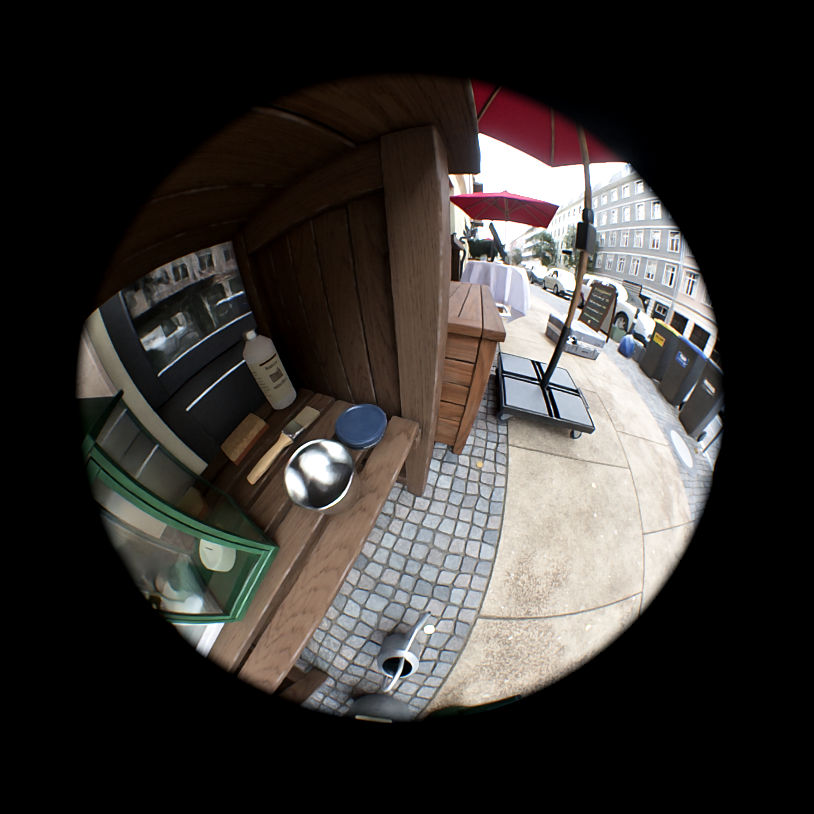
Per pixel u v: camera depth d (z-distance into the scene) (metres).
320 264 0.212
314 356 0.351
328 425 0.320
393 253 0.153
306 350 0.349
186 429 0.358
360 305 0.241
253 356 0.264
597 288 1.588
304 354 0.361
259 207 0.134
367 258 0.184
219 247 0.843
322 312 0.267
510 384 0.826
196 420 0.396
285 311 0.298
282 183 0.100
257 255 0.222
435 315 0.185
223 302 1.174
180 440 0.330
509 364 0.968
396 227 0.132
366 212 0.141
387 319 0.235
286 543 0.160
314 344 0.329
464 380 0.494
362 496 0.219
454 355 0.457
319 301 0.254
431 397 0.267
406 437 0.292
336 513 0.194
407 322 0.204
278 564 0.135
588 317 1.933
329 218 0.155
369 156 0.078
